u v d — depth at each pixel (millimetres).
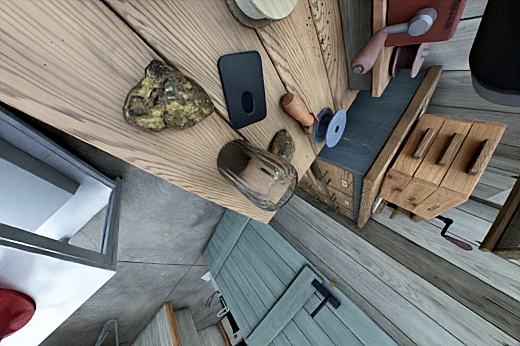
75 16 91
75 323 1010
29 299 272
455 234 605
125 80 125
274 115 246
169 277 1403
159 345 1314
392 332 592
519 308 421
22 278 255
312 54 235
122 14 105
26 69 88
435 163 293
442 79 375
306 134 327
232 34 158
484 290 488
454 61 328
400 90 384
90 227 822
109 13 100
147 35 120
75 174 578
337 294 649
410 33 170
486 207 574
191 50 144
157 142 164
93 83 113
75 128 118
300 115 241
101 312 1112
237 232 1208
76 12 90
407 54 239
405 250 695
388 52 242
